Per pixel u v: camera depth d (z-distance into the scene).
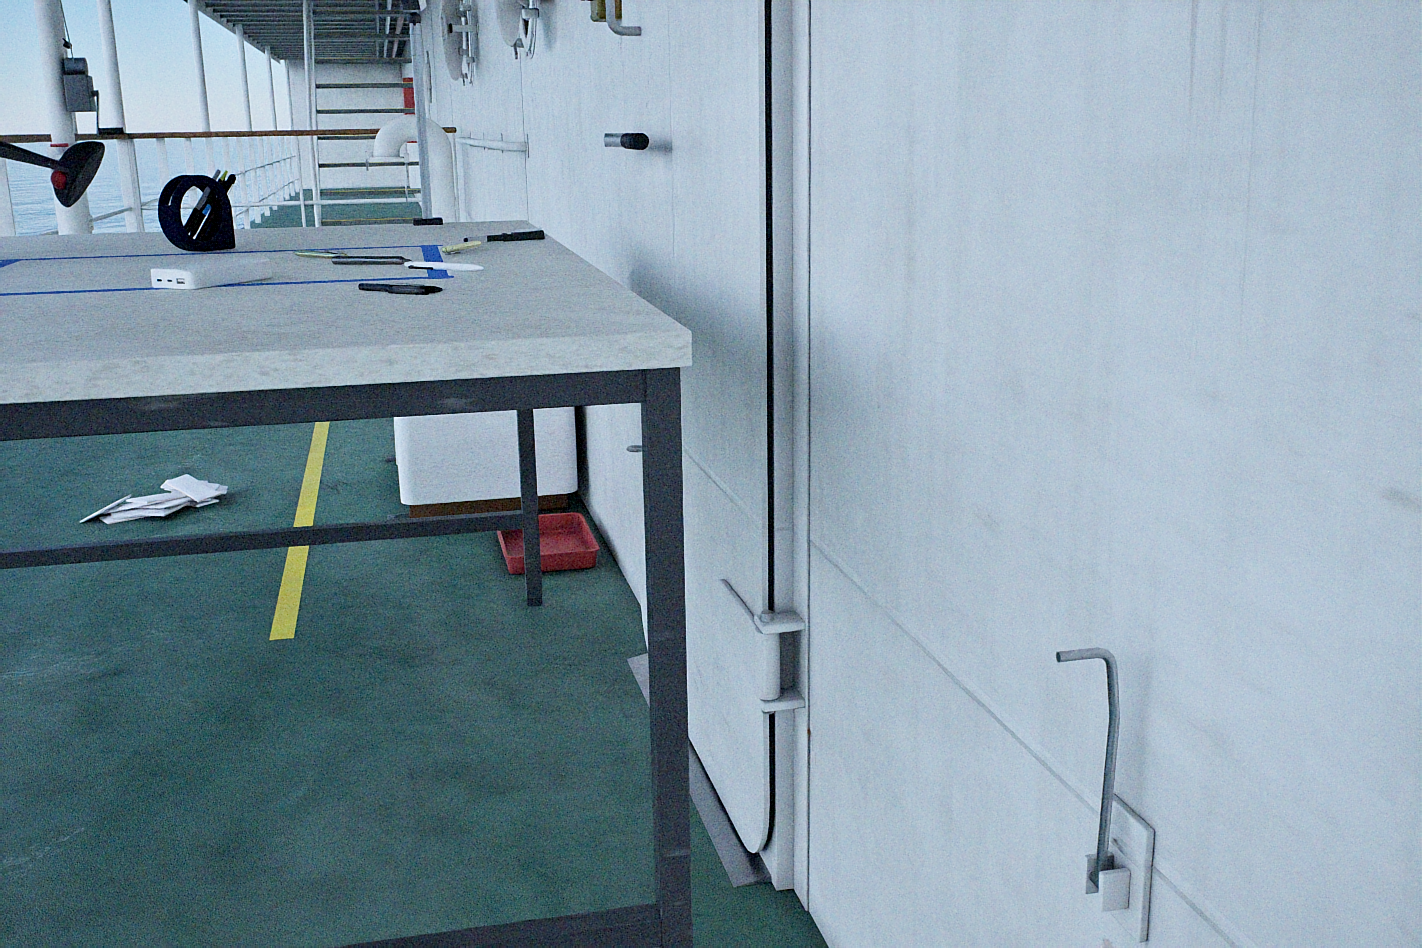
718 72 1.839
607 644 2.863
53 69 5.335
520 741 2.419
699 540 2.180
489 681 2.683
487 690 2.640
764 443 1.763
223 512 3.907
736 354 1.855
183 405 1.246
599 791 2.232
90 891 1.964
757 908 1.892
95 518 3.869
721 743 2.130
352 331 1.357
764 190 1.684
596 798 2.209
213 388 1.238
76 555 2.855
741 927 1.848
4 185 5.378
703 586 2.176
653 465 1.356
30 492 4.163
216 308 1.552
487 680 2.688
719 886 1.948
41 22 5.289
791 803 1.904
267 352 1.242
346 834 2.110
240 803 2.213
